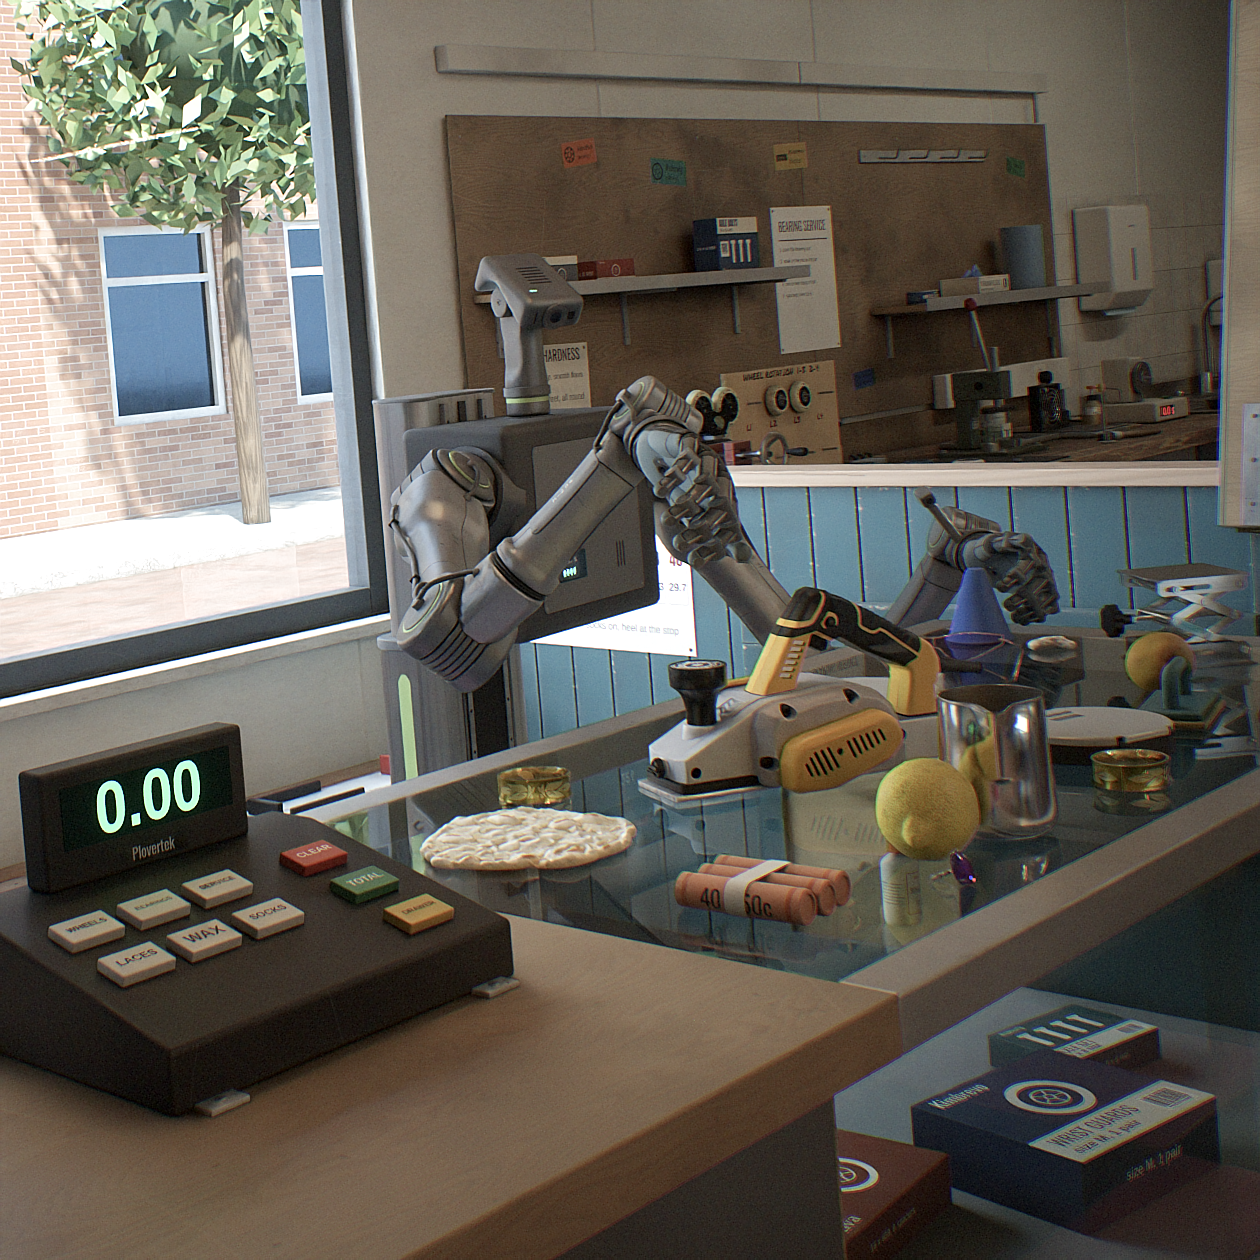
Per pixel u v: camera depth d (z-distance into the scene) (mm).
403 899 1354
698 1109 1105
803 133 5590
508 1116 1107
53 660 3898
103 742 3922
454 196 4618
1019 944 1348
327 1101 1150
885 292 5848
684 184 5210
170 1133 1123
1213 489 3238
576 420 2786
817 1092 1183
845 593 3754
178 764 1396
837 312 5671
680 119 5209
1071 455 5236
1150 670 2021
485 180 4692
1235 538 3219
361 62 4464
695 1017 1235
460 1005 1292
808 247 5584
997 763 1548
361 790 3962
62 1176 1077
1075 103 6732
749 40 5472
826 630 1825
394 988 1263
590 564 2792
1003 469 3487
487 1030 1243
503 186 4734
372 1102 1143
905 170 5945
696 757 1772
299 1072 1199
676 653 4049
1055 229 6587
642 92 5145
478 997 1305
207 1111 1143
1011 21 6457
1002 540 2440
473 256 4655
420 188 4578
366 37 4478
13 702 3729
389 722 2922
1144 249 6724
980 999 1311
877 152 5829
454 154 4623
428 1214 994
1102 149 6853
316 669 4310
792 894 1391
